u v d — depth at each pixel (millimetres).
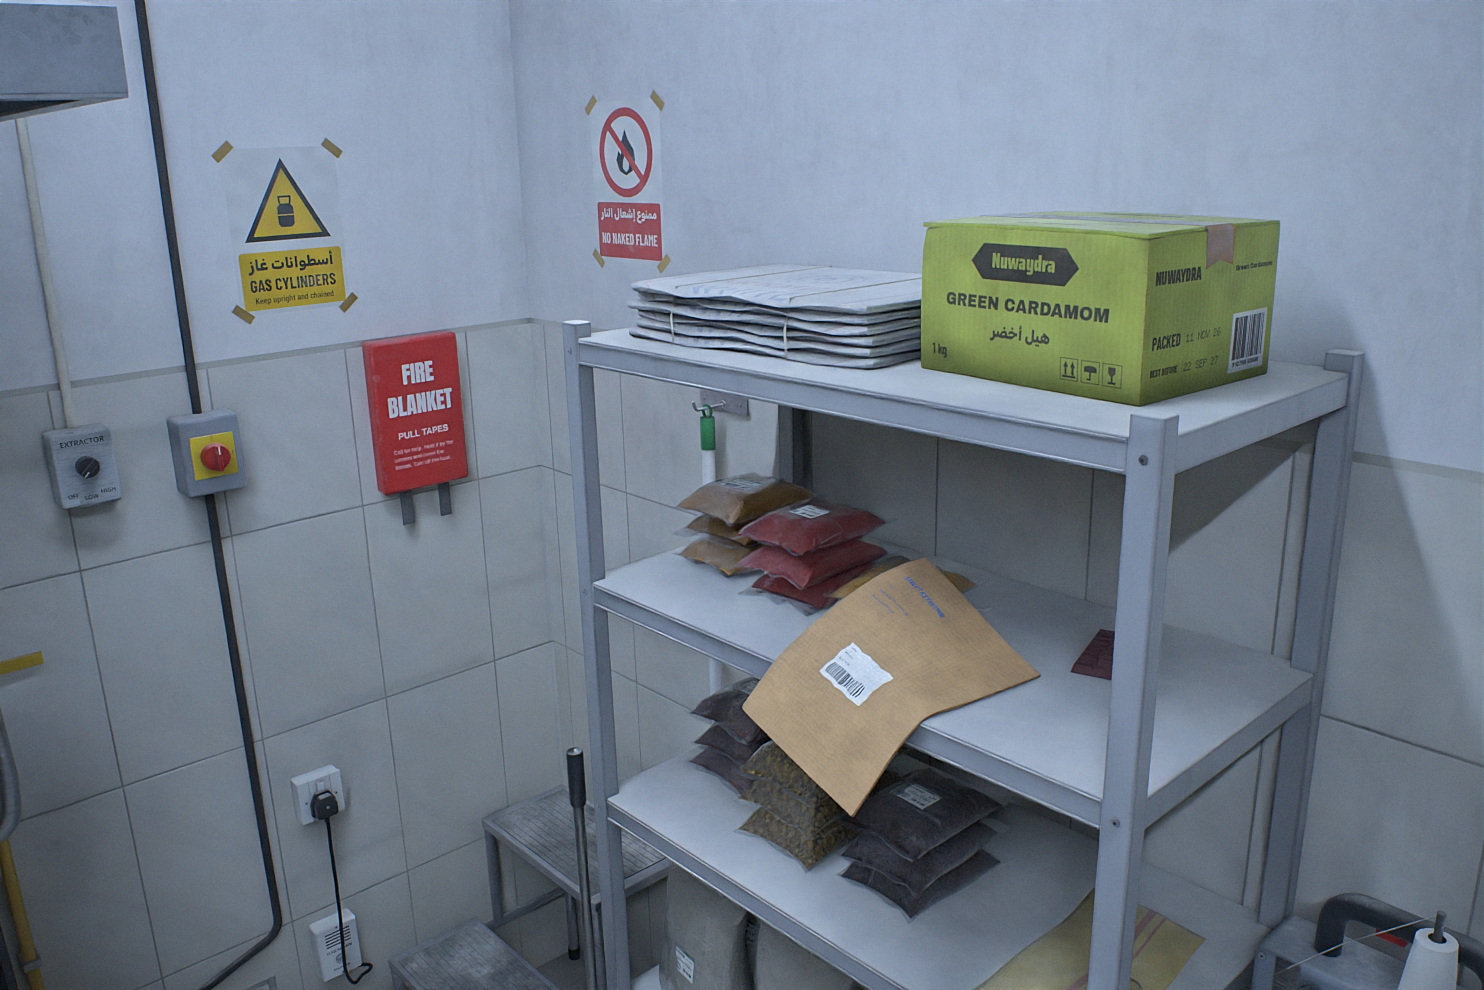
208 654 2089
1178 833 1511
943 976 1345
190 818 2121
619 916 1800
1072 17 1391
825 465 1857
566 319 2311
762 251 1865
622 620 2380
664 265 2050
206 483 1965
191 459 1941
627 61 2015
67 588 1909
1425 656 1237
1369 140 1176
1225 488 1370
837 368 1300
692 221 1975
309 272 2082
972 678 1292
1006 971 1348
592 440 1596
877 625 1351
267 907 2256
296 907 2299
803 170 1764
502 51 2253
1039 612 1498
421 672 2392
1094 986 1120
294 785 2225
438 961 2433
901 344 1310
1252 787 1420
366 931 2417
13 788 1494
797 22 1713
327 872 2331
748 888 1519
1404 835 1291
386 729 2362
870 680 1293
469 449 2371
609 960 1829
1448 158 1126
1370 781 1308
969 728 1208
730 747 1743
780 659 1374
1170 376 1099
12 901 1901
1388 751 1287
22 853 1934
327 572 2214
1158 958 1359
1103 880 1087
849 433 1804
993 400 1123
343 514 2214
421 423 2243
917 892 1410
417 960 2438
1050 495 1554
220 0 1896
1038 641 1412
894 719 1239
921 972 1352
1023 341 1165
